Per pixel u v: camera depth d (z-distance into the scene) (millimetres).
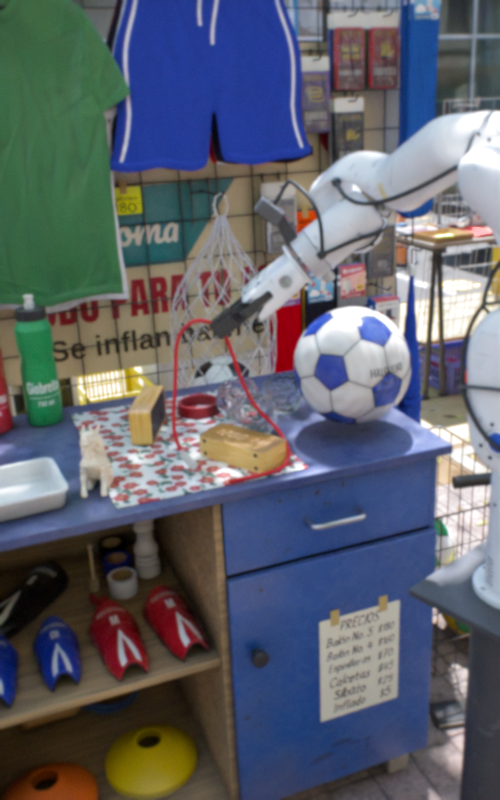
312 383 1430
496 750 1152
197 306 2167
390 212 2146
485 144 1033
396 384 1413
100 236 1824
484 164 921
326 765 1585
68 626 1496
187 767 1615
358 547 1451
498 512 1054
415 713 1633
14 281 1777
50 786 1608
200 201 2080
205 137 1856
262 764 1520
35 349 1543
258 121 1883
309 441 1480
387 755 1642
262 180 2102
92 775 1603
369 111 2175
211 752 1655
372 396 1398
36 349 1544
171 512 1271
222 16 1788
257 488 1317
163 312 2137
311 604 1442
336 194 1252
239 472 1360
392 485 1440
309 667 1487
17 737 1739
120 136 1789
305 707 1515
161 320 2142
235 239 1939
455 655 2009
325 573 1431
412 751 1666
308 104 2008
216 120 1894
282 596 1411
